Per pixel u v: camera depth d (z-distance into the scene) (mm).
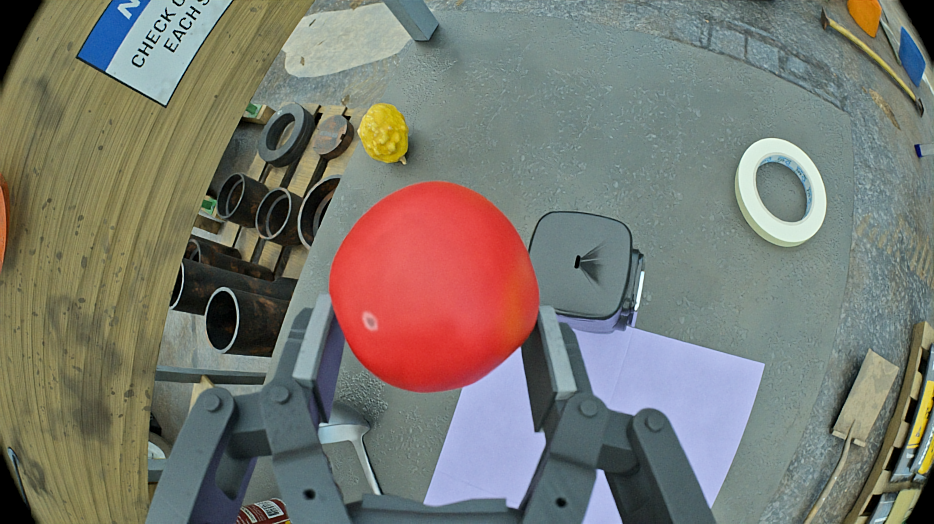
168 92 267
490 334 100
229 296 850
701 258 364
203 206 1852
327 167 1570
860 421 745
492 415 407
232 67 319
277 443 80
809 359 296
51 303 197
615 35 444
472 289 96
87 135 200
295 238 1465
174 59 256
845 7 898
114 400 284
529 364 131
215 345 798
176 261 340
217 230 1969
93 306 252
